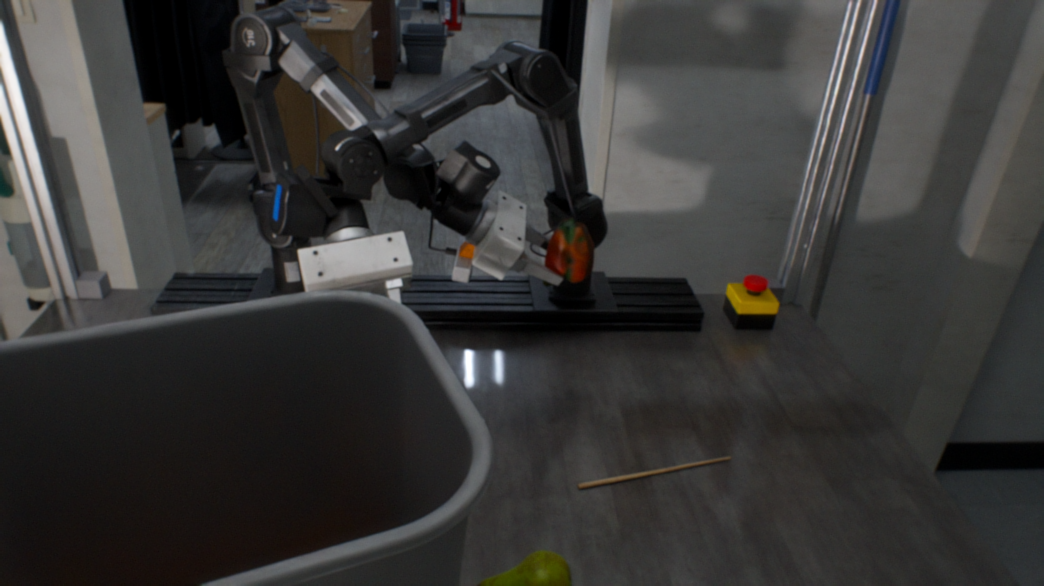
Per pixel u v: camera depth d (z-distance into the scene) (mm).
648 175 1646
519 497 900
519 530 855
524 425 1018
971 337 1796
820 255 1775
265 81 1052
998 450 2123
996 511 2018
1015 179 1592
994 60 1565
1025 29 1532
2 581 536
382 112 5063
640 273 1769
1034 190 1608
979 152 1667
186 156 4023
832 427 1042
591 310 1205
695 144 1617
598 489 918
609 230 1707
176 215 2288
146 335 512
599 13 1580
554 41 4456
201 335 528
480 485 390
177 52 3171
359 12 3699
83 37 1438
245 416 570
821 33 1515
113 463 542
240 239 3275
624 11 1470
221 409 559
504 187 3949
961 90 1594
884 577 818
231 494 594
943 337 1791
